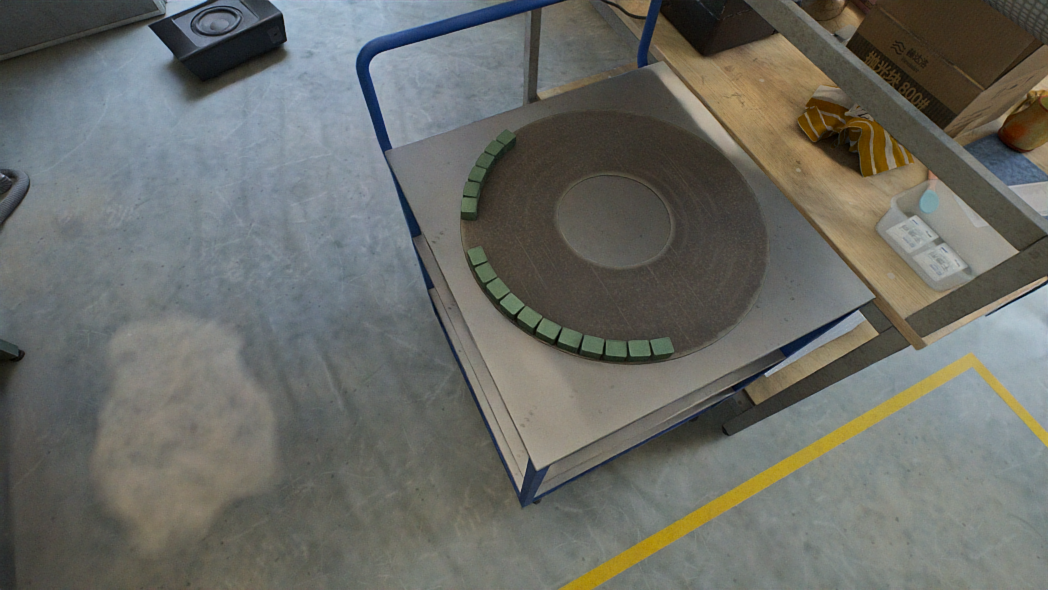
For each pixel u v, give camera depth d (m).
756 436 1.525
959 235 0.903
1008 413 1.579
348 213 1.866
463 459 1.472
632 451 1.495
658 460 1.485
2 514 1.374
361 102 2.133
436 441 1.494
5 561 1.323
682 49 1.119
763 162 0.971
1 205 1.798
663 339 0.743
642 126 0.975
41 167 1.929
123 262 1.746
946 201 0.938
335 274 1.746
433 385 1.573
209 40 2.083
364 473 1.447
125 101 2.100
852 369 0.963
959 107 0.899
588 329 0.774
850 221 0.911
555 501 1.426
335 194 1.905
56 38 2.218
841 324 1.479
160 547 1.348
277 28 2.185
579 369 0.747
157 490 1.412
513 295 0.770
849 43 1.033
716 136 0.972
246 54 2.168
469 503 1.418
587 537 1.386
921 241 0.883
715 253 0.844
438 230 0.855
